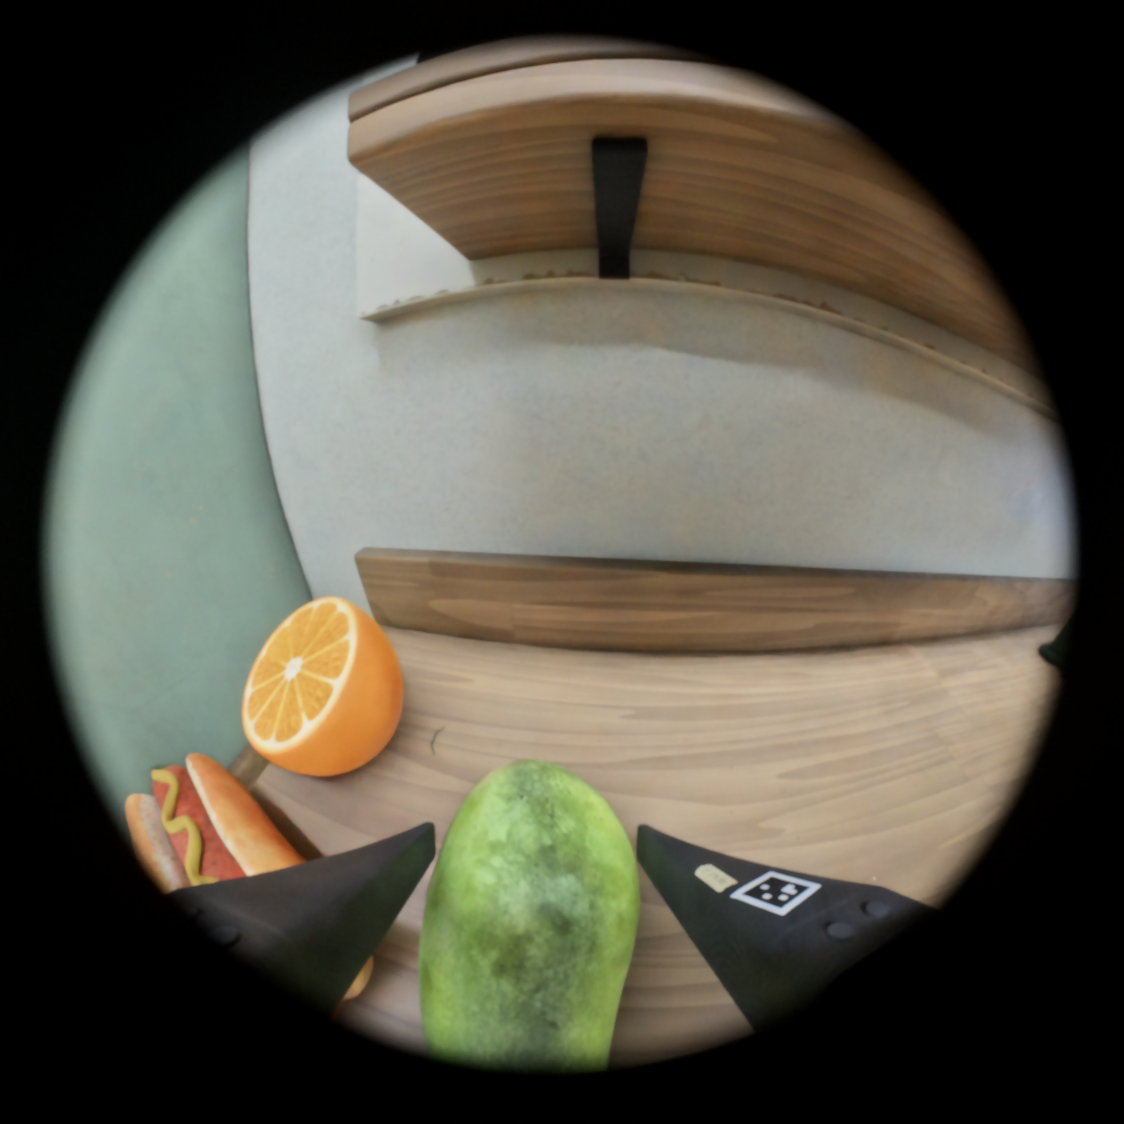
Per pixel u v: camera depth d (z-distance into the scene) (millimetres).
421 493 227
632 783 147
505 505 223
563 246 122
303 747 99
